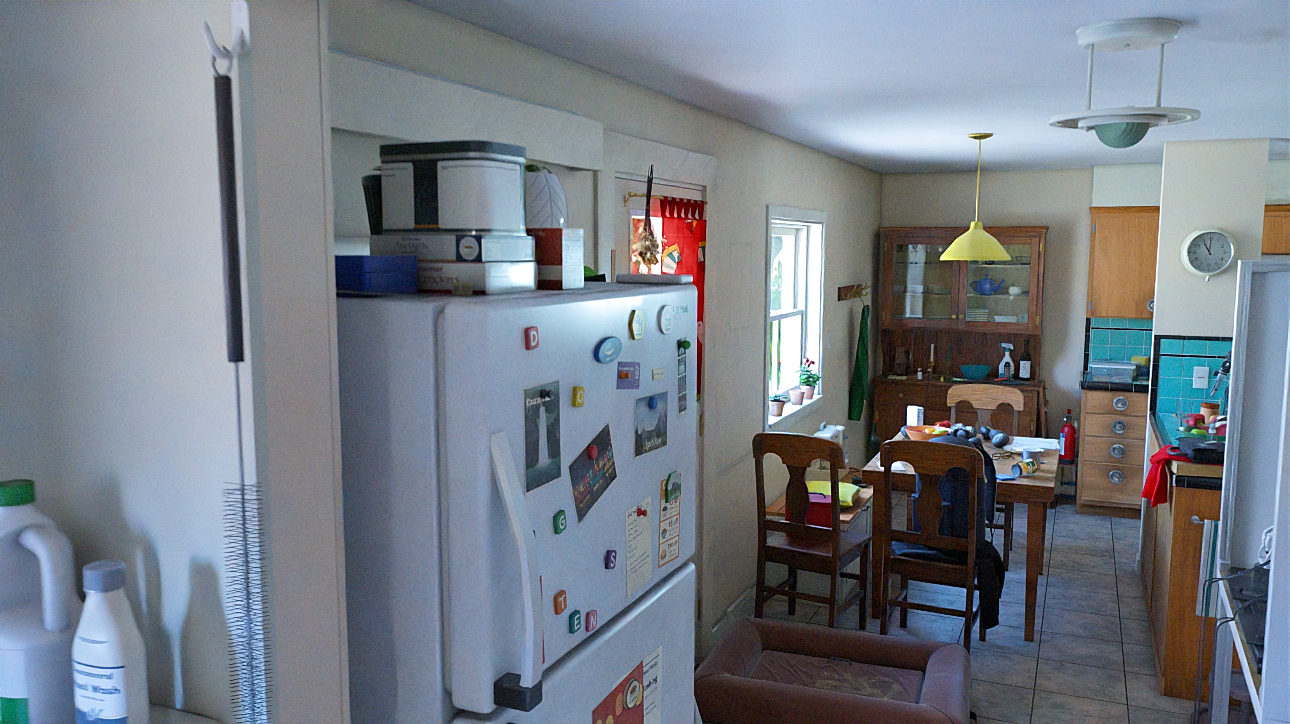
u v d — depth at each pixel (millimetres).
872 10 2389
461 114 2359
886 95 3725
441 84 2281
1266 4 2319
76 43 1111
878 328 7797
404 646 1348
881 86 3517
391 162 1514
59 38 1121
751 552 5020
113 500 1165
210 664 1130
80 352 1161
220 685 1127
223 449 1087
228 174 1000
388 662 1361
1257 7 2349
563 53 2932
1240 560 2948
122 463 1152
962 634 4711
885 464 4317
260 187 1059
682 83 3465
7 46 1156
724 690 3664
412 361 1293
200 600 1126
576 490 1501
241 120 1031
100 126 1110
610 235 3321
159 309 1103
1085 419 6717
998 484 4546
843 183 6491
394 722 1368
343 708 1222
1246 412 2902
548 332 1400
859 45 2804
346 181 2153
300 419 1130
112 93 1097
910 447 4261
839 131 4886
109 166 1111
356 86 2019
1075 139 5215
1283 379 2855
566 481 1471
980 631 4625
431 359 1282
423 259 1499
